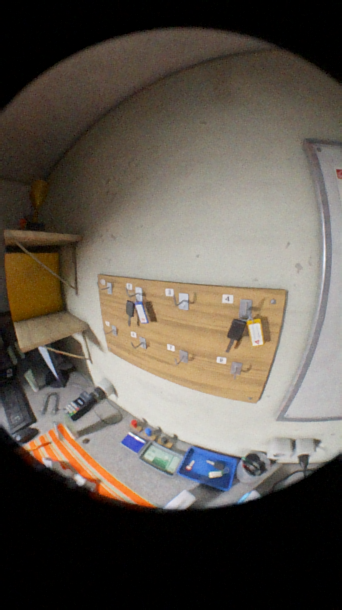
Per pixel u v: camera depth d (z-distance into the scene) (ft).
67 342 2.305
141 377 1.321
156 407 1.294
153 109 1.040
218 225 0.886
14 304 1.235
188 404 1.088
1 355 1.662
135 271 1.204
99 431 1.132
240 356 0.824
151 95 1.044
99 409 1.533
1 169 1.529
